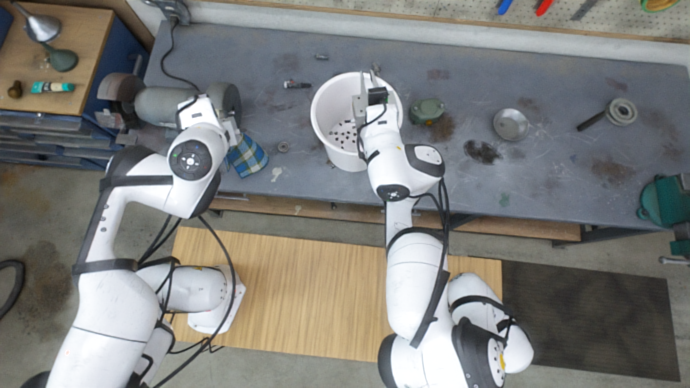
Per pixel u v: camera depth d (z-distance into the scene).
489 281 1.215
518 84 1.387
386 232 0.762
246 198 1.318
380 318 1.173
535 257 2.091
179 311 0.847
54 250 2.040
